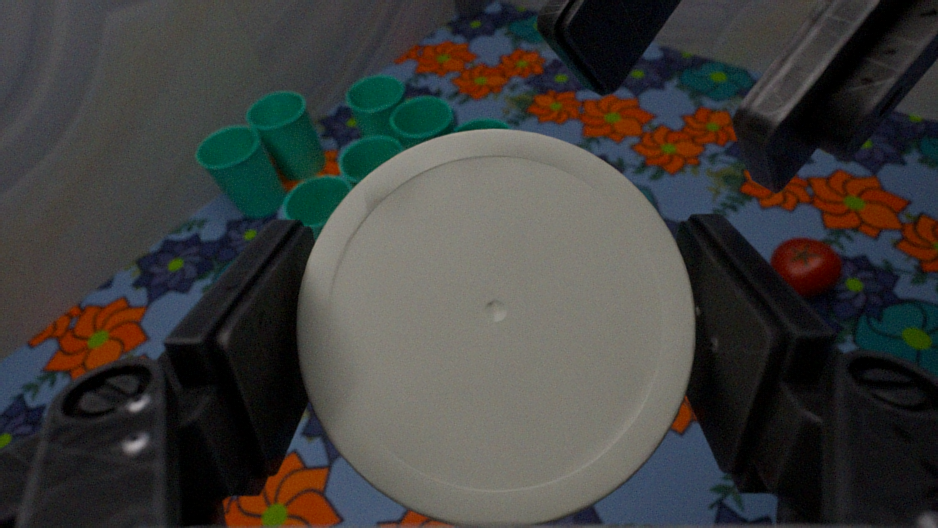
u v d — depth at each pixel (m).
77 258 0.584
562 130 0.719
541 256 0.091
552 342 0.088
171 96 0.591
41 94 0.492
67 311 0.601
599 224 0.093
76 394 0.062
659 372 0.086
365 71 0.818
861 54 0.075
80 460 0.052
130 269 0.632
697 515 0.418
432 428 0.084
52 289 0.577
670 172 0.652
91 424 0.056
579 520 0.423
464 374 0.087
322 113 0.784
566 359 0.087
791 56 0.073
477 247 0.092
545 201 0.094
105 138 0.554
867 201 0.597
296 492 0.456
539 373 0.087
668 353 0.087
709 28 0.758
